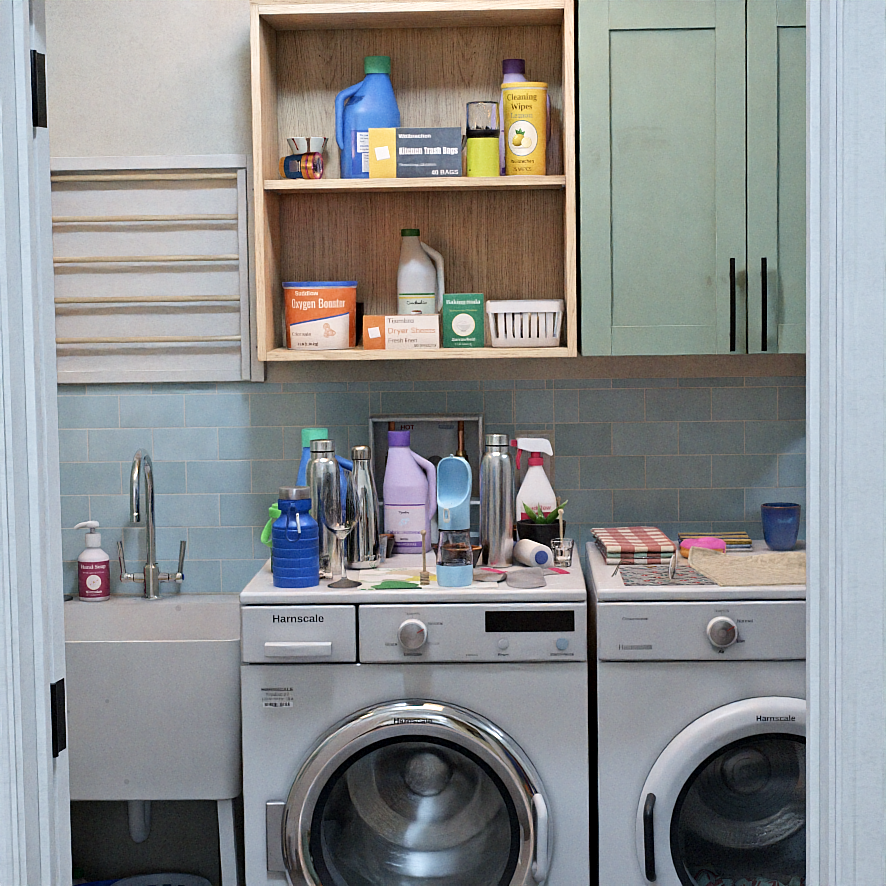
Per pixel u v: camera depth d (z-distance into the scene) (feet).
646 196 14.620
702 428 15.805
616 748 13.468
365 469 14.364
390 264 15.740
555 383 15.814
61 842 8.403
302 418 15.906
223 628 15.616
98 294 15.851
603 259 14.643
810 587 7.868
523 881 13.405
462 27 15.567
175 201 15.769
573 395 15.818
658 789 13.330
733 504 15.846
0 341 7.646
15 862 7.813
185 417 15.938
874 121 7.450
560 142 15.615
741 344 14.660
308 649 13.376
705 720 13.328
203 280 15.814
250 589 13.582
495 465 14.308
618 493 15.870
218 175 15.624
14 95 7.802
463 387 15.842
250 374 15.738
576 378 15.807
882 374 7.525
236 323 15.833
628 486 15.863
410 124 15.643
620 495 15.871
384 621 13.429
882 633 7.606
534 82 14.824
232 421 15.927
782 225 14.604
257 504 15.976
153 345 15.870
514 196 15.663
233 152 15.752
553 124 15.606
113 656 14.070
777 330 14.646
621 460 15.848
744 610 13.340
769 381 15.756
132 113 15.754
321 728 13.525
